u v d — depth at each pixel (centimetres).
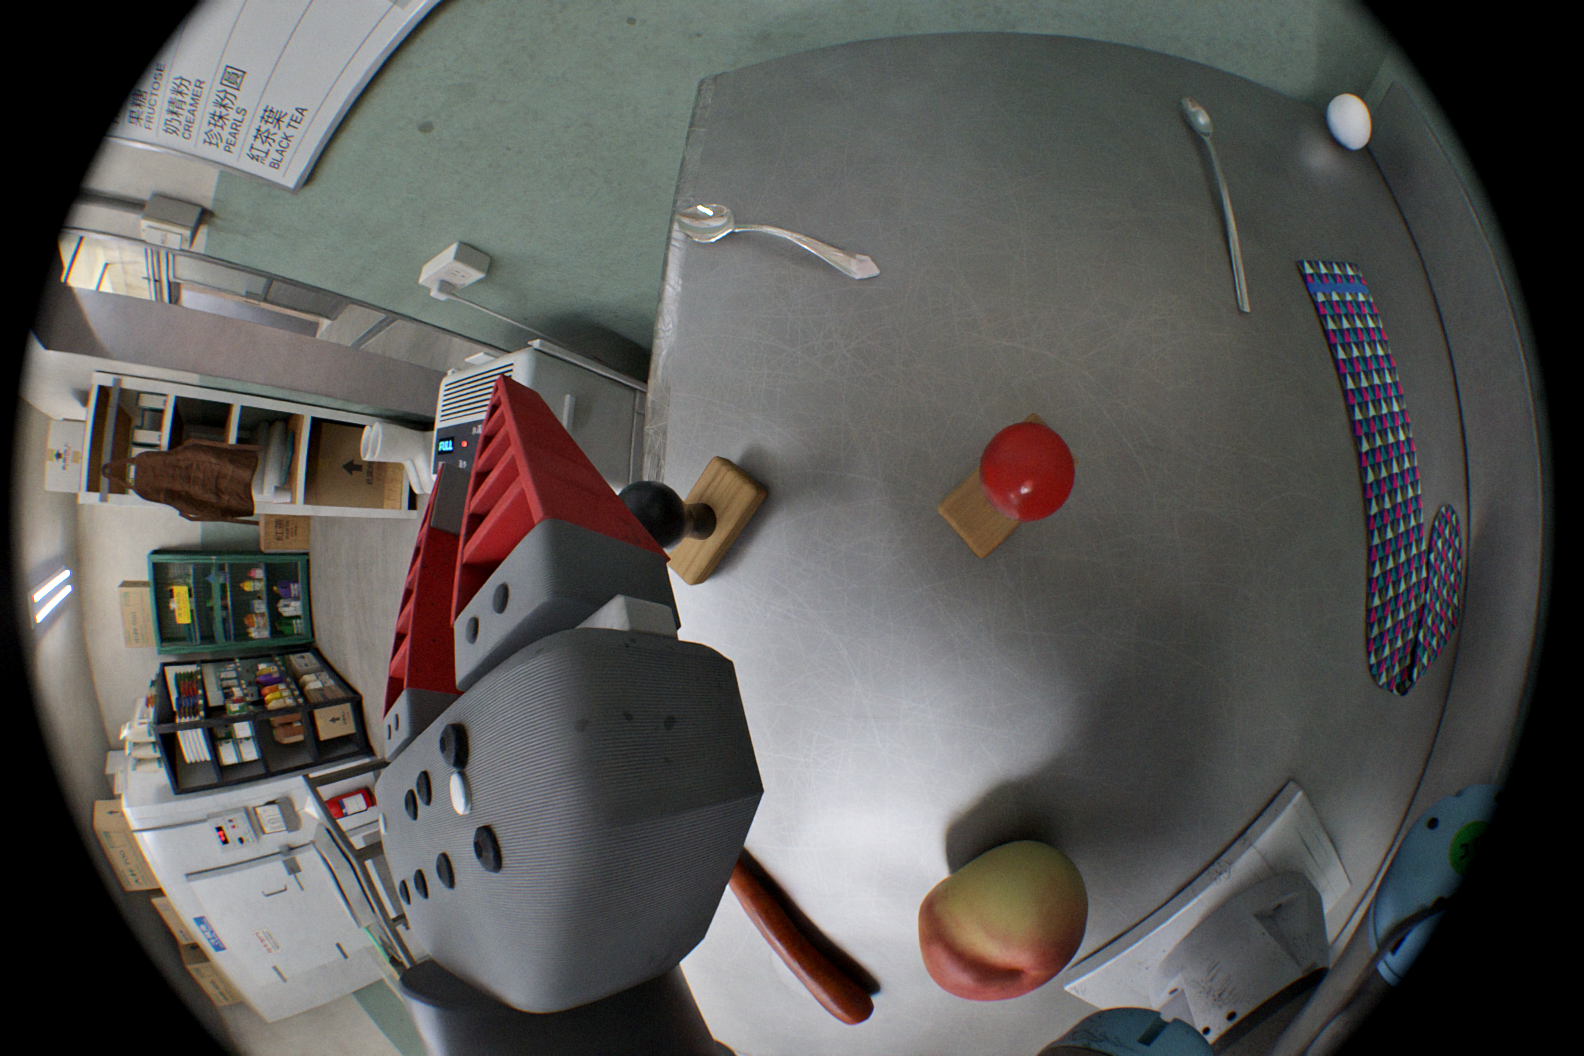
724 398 24.3
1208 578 15.4
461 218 45.5
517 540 7.7
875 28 23.1
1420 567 7.9
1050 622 18.3
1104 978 13.0
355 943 128.5
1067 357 18.3
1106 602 17.4
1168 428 16.4
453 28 16.6
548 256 59.7
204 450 72.2
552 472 7.2
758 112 24.5
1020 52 18.0
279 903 88.2
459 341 172.1
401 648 9.4
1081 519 18.0
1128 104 15.7
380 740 209.4
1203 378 15.6
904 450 20.9
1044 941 11.0
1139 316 16.8
